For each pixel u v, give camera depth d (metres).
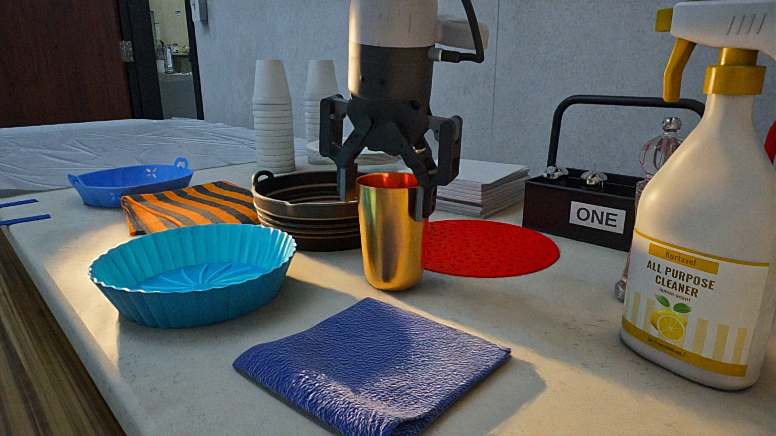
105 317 0.484
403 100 0.434
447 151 0.447
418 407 0.343
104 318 0.482
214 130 1.828
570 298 0.519
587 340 0.440
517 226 0.740
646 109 0.918
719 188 0.347
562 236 0.701
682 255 0.369
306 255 0.639
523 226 0.740
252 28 1.869
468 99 1.207
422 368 0.390
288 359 0.384
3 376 0.910
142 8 2.937
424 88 0.441
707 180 0.354
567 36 1.000
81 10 2.798
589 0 0.955
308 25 1.614
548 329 0.459
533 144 1.101
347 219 0.637
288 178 0.788
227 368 0.402
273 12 1.746
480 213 0.784
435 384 0.367
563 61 1.015
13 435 0.765
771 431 0.331
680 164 0.371
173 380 0.387
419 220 0.489
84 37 2.837
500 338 0.444
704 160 0.356
